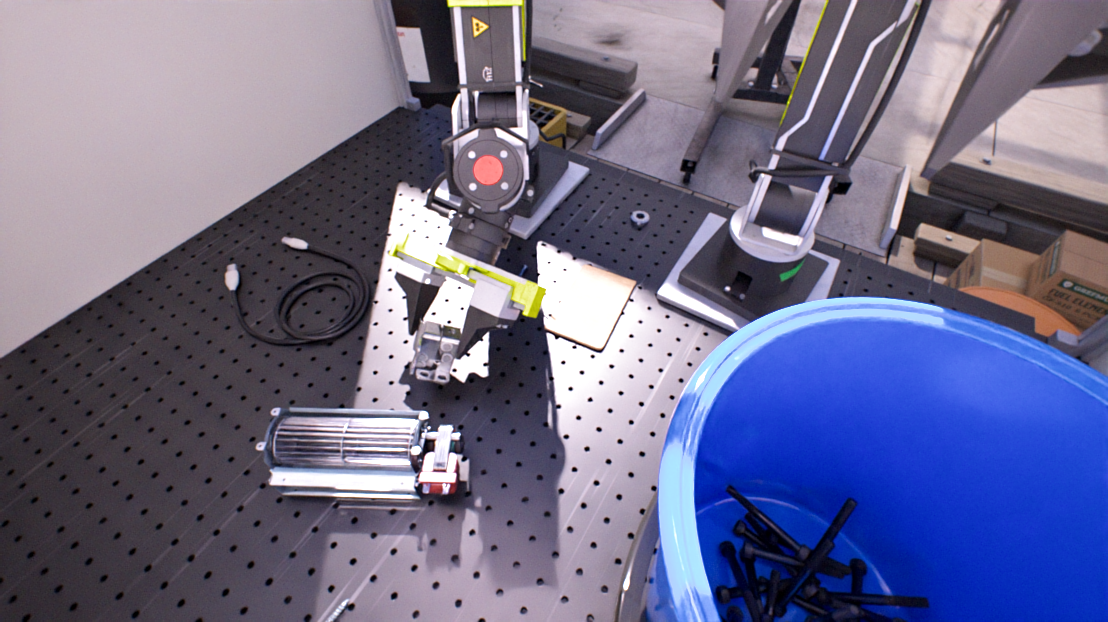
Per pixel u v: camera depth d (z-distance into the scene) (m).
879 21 0.413
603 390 0.561
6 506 0.482
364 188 0.797
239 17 0.661
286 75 0.747
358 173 0.823
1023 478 0.308
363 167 0.833
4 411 0.547
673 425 0.250
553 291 0.656
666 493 0.227
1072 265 1.222
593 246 0.710
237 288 0.662
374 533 0.469
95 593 0.435
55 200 0.576
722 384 0.267
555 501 0.483
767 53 2.130
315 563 0.449
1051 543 0.301
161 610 0.426
